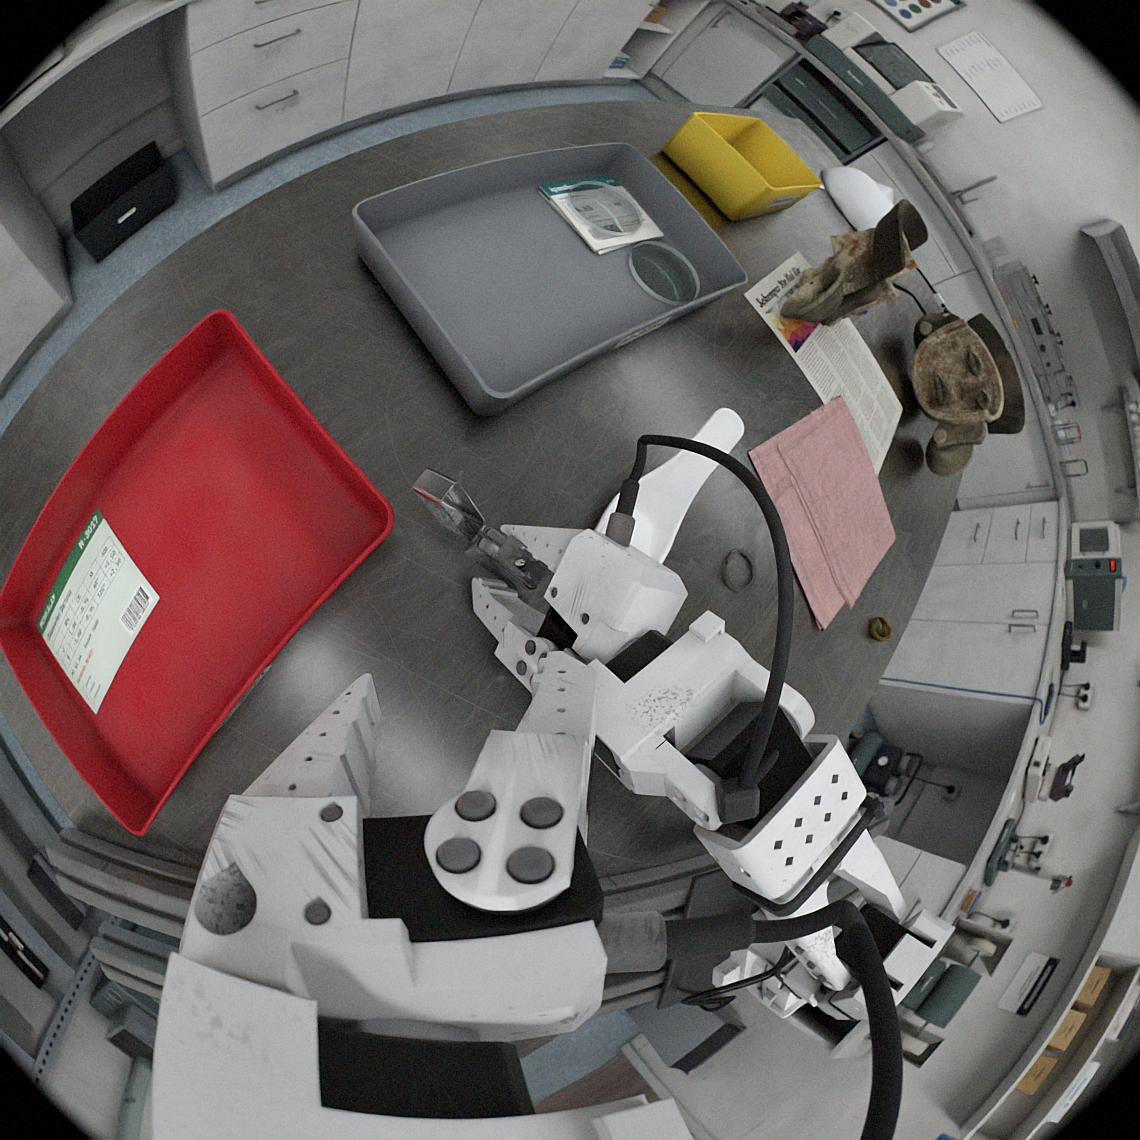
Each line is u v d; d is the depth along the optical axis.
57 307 0.500
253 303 0.205
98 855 0.134
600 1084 1.276
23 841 0.403
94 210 0.475
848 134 1.038
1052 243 0.789
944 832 1.280
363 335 0.236
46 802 0.556
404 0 0.392
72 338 0.620
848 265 0.297
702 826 0.133
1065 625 1.196
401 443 0.247
